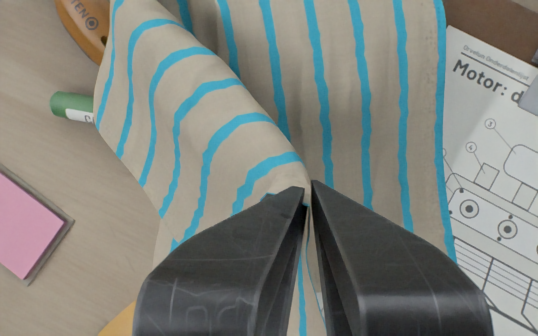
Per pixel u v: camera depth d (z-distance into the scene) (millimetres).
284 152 148
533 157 283
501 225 281
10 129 314
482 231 281
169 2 247
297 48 244
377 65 245
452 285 73
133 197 304
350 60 244
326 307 115
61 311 300
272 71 247
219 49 254
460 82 291
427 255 85
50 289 302
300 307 217
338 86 245
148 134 245
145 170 268
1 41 321
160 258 275
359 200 285
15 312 302
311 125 253
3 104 316
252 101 170
